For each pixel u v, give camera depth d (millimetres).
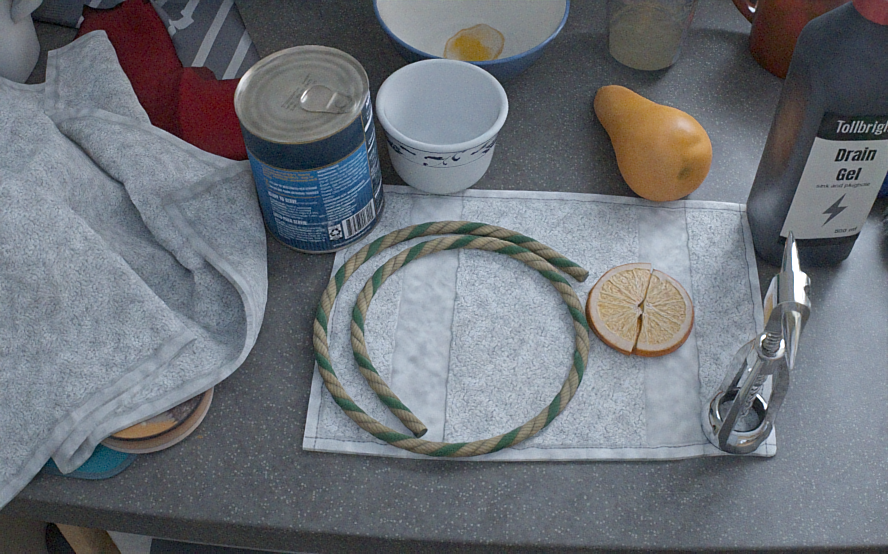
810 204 737
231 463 688
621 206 826
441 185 800
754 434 691
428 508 675
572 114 888
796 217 748
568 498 682
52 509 672
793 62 706
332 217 764
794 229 758
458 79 827
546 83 909
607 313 753
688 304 759
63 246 687
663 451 700
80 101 867
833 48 661
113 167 789
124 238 759
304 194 743
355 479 686
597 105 866
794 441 710
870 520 673
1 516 1044
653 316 752
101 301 702
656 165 790
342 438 699
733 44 948
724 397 709
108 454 684
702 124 886
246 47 921
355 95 732
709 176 852
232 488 677
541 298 772
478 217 815
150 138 819
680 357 742
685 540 665
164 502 668
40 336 693
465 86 828
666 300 761
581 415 716
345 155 731
